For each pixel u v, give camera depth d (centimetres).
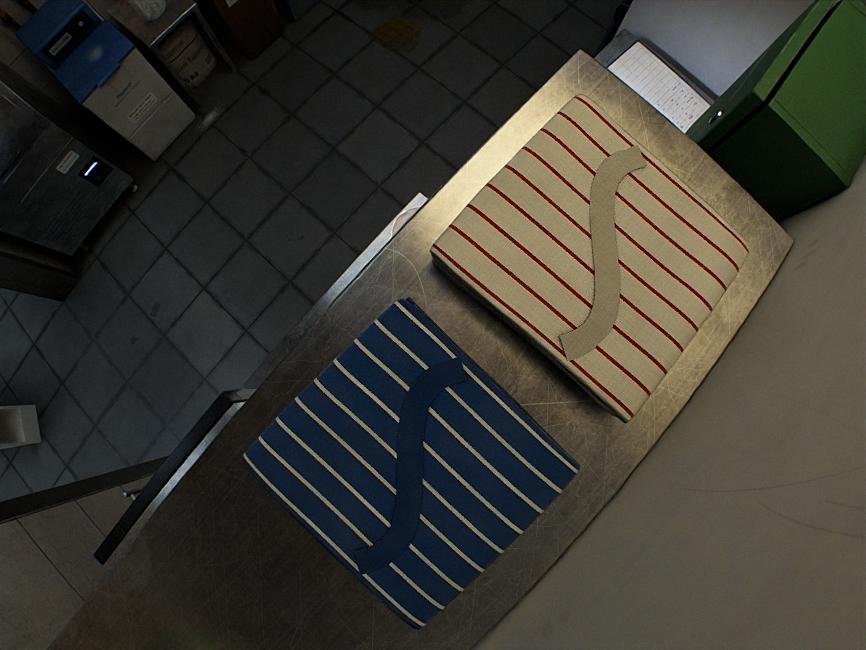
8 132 130.9
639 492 33.9
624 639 22.7
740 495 23.7
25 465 196.5
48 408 199.6
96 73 151.2
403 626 35.1
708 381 37.1
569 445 36.6
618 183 35.7
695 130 57.2
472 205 35.0
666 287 34.7
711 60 107.9
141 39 162.7
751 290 37.9
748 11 88.0
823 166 35.5
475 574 34.5
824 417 21.7
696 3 96.7
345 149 212.1
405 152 212.0
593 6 221.4
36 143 140.3
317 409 35.4
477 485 35.3
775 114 35.7
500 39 218.5
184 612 35.0
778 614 15.7
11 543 73.9
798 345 28.5
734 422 29.5
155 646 34.6
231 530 35.8
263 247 207.5
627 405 33.5
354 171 211.1
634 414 33.8
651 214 35.5
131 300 205.0
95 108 159.0
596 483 36.3
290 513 34.8
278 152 212.0
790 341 29.7
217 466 36.3
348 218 208.9
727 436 29.1
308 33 218.7
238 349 203.0
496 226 34.9
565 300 34.7
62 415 199.3
